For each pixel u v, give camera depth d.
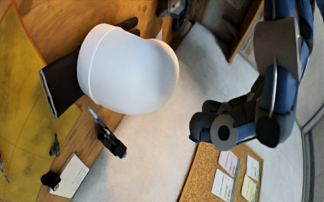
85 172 0.329
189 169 0.457
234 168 0.478
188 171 0.456
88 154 0.325
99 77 0.135
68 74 0.133
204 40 0.892
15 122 0.085
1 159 0.052
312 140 0.582
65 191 0.246
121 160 0.427
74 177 0.273
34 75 0.103
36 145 0.133
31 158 0.125
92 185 0.365
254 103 0.079
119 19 0.219
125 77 0.138
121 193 0.378
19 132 0.094
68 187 0.256
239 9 0.749
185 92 0.623
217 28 0.953
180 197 0.394
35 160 0.135
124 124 0.489
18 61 0.072
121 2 0.199
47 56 0.114
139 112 0.173
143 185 0.405
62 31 0.122
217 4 0.834
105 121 0.352
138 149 0.458
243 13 0.747
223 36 0.961
